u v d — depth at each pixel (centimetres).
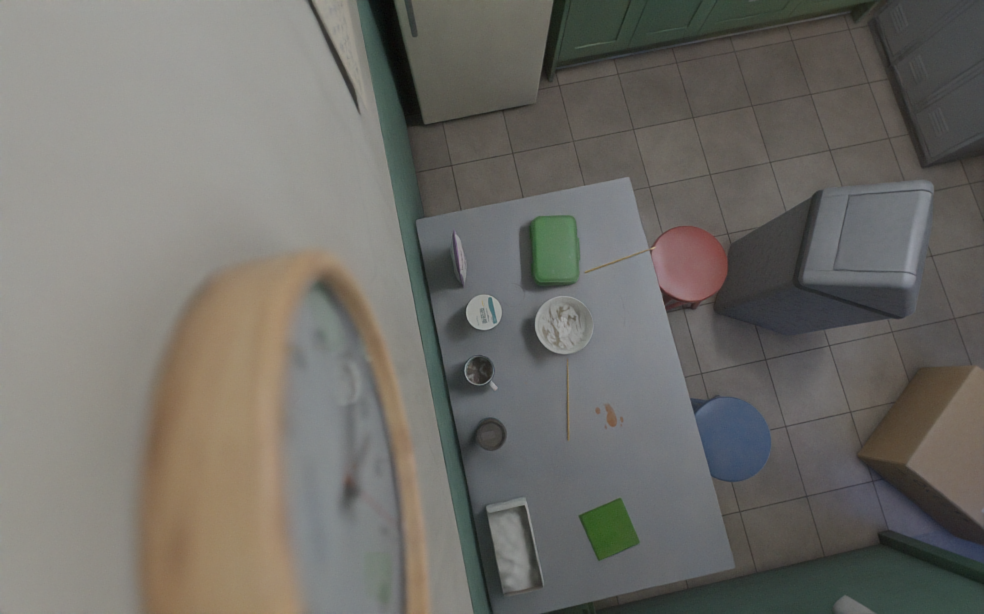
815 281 158.4
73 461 14.7
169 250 21.9
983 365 221.7
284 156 40.9
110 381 16.8
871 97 242.3
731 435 173.0
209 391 18.4
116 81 20.6
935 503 197.8
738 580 204.1
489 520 138.7
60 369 14.9
